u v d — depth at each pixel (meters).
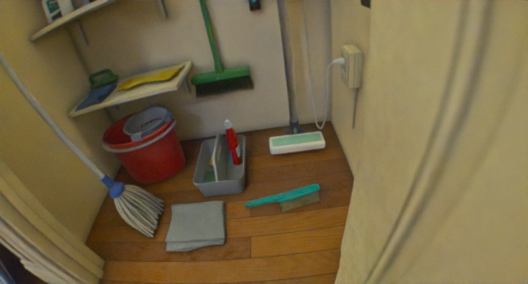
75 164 0.914
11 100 0.578
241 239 0.849
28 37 0.623
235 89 1.098
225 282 0.735
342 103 1.008
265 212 0.923
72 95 0.912
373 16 0.294
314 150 1.141
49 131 0.772
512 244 0.079
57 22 0.617
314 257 0.761
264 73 1.107
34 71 0.680
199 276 0.758
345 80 0.751
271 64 1.078
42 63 0.718
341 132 1.100
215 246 0.839
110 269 0.796
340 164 1.052
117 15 0.861
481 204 0.105
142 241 0.884
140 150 0.972
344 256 0.492
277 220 0.889
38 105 0.559
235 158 1.097
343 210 0.878
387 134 0.226
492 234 0.095
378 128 0.249
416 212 0.189
